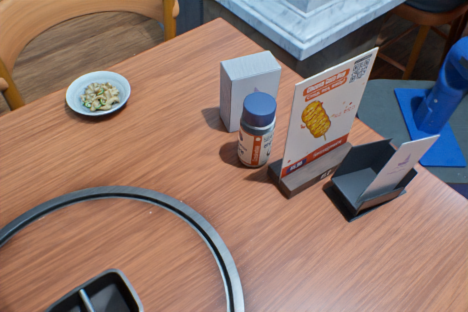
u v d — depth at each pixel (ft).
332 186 2.155
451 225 2.074
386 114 4.593
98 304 1.866
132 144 2.303
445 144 4.308
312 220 2.053
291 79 2.714
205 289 1.812
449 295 1.845
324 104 1.872
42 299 1.752
